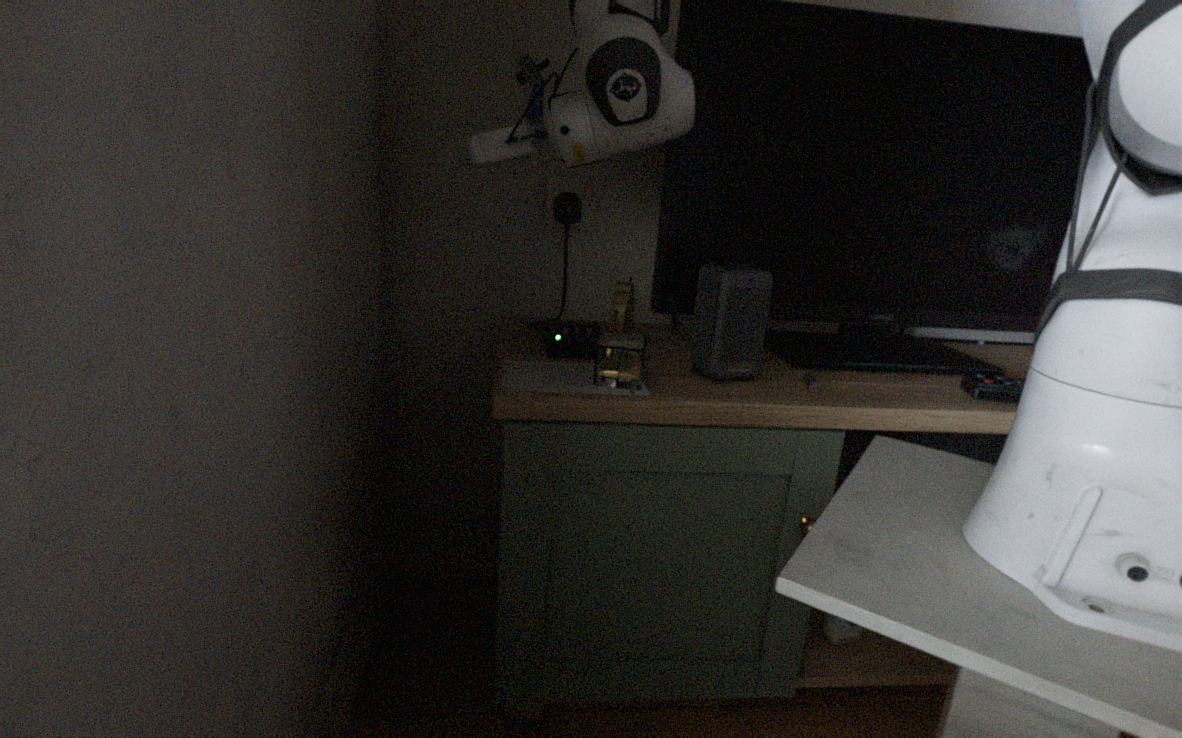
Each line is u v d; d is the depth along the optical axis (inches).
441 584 49.14
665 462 31.60
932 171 38.78
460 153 33.04
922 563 18.58
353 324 36.61
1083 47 37.79
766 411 31.44
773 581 34.37
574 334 38.02
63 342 12.97
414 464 47.73
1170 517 16.00
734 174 37.45
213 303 19.41
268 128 23.09
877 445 27.05
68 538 13.36
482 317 45.32
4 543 11.65
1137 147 14.67
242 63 20.73
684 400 31.03
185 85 17.28
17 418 11.84
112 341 14.56
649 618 34.38
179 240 17.29
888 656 39.58
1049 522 17.35
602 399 30.33
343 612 37.04
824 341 42.97
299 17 25.79
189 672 18.90
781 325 48.08
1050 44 37.52
